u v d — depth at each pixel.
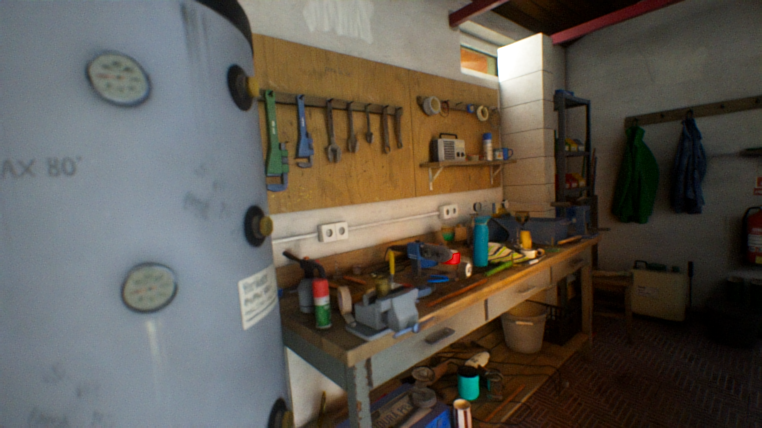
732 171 2.633
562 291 2.659
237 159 0.735
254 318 0.766
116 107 0.548
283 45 1.455
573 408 1.840
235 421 0.709
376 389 1.817
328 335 0.991
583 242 1.982
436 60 2.140
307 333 1.054
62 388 0.536
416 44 2.018
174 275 0.586
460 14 2.136
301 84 1.516
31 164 0.500
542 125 2.423
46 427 0.535
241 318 0.729
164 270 0.575
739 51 2.530
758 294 2.486
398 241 1.941
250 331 0.753
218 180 0.682
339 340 0.954
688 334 2.533
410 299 0.939
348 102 1.621
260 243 0.801
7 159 0.494
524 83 2.485
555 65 3.285
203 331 0.652
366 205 1.809
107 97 0.519
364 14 1.759
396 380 1.886
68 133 0.518
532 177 2.524
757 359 2.159
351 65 1.690
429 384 1.775
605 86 3.200
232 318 0.706
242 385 0.727
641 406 1.817
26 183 0.502
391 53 1.890
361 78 1.733
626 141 3.127
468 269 1.447
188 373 0.631
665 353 2.304
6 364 0.518
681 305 2.650
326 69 1.597
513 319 2.049
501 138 2.675
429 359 2.080
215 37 0.685
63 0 0.506
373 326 0.979
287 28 1.486
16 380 0.522
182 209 0.620
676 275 2.641
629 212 3.032
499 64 2.613
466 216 2.406
